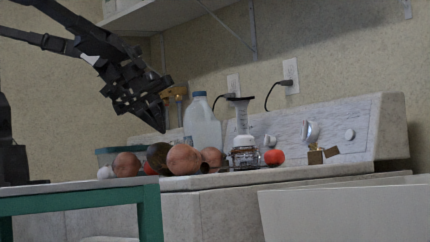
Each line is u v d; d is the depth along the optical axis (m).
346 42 2.259
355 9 2.223
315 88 2.381
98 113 3.080
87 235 2.043
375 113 1.927
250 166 1.953
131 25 2.963
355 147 1.956
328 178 1.811
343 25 2.267
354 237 1.397
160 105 1.804
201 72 2.917
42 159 2.935
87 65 3.074
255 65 2.633
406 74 2.071
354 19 2.228
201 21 2.905
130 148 2.143
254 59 2.628
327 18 2.324
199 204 1.611
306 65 2.412
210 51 2.861
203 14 2.870
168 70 3.121
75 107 3.029
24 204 1.331
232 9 2.734
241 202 1.669
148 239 1.453
